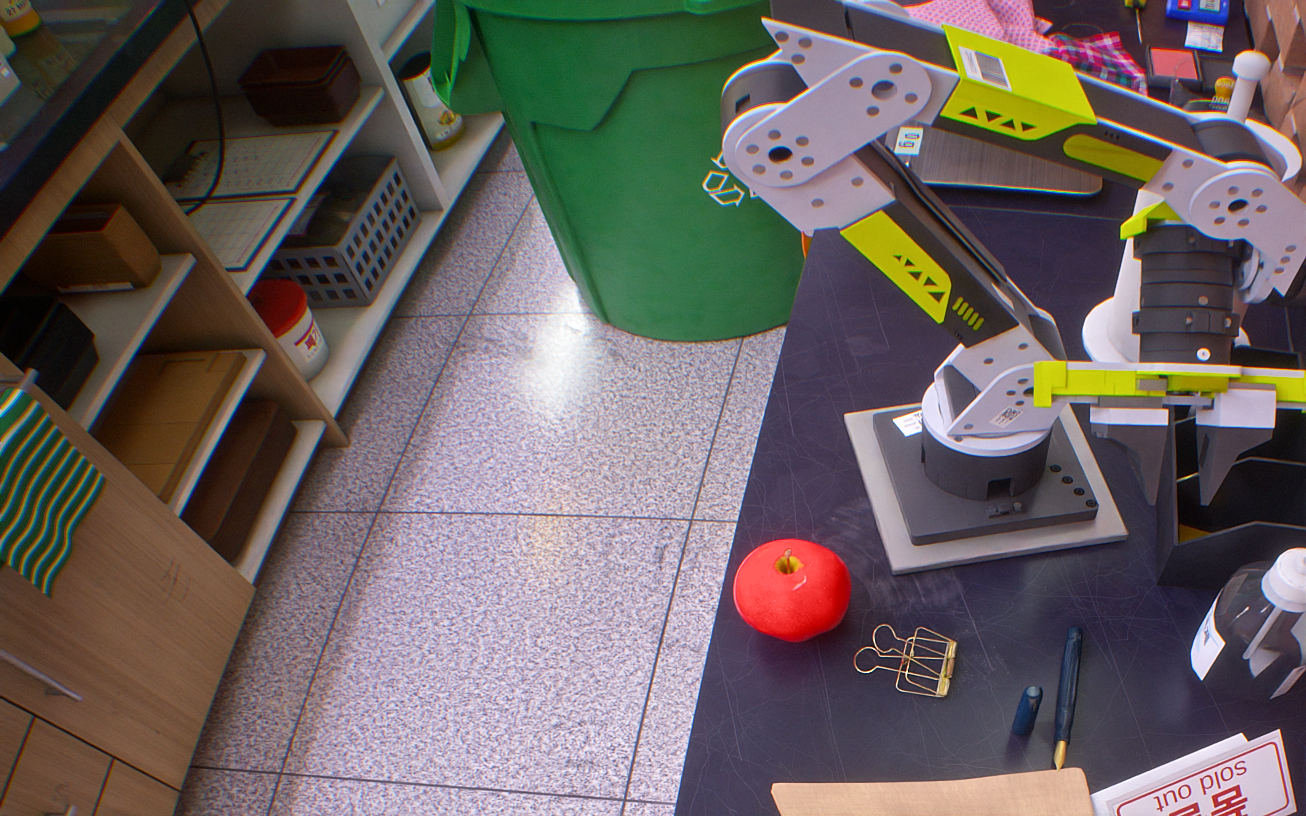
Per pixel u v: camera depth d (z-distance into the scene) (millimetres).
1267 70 598
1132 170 499
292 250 1768
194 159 1637
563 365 2008
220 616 1617
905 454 808
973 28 1030
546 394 1979
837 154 473
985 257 612
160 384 1556
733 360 2014
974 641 780
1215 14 1110
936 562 791
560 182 1631
